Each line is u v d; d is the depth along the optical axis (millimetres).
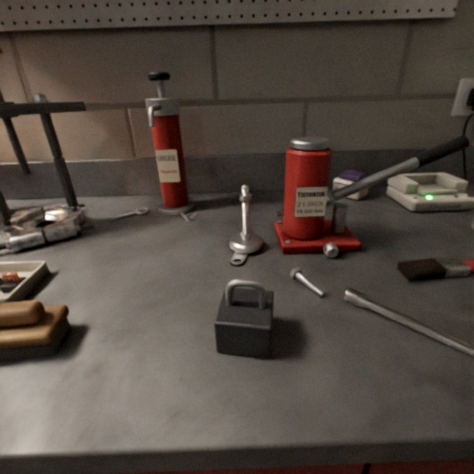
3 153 738
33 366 299
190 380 279
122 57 647
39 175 745
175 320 352
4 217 542
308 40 640
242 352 299
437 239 513
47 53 640
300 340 319
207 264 462
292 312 359
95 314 366
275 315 355
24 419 250
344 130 730
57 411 256
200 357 303
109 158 750
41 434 239
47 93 676
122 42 634
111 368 294
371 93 692
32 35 625
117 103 692
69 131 717
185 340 324
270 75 670
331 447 228
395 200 678
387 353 300
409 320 325
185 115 705
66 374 289
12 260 491
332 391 265
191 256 486
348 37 639
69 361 303
